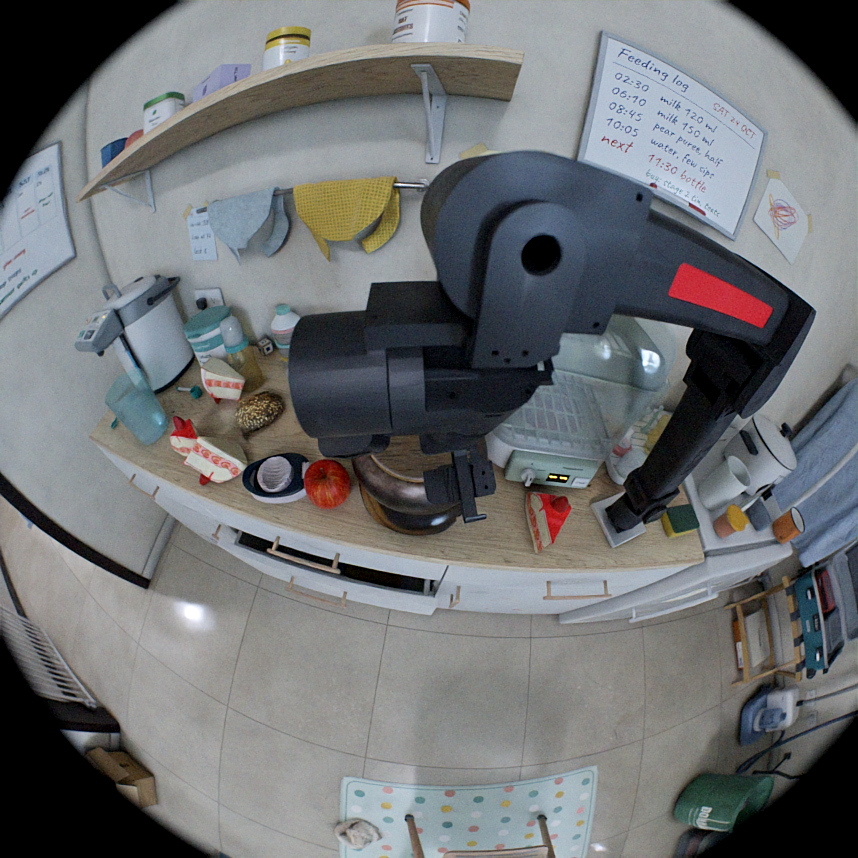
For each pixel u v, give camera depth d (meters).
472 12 0.141
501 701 0.765
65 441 0.393
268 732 0.516
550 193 0.062
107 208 0.293
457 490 0.229
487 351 0.094
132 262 0.465
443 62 0.163
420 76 0.201
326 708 0.663
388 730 0.644
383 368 0.109
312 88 0.206
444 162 0.380
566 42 0.168
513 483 0.504
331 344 0.105
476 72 0.185
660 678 0.769
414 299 0.113
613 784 0.410
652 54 0.128
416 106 0.300
